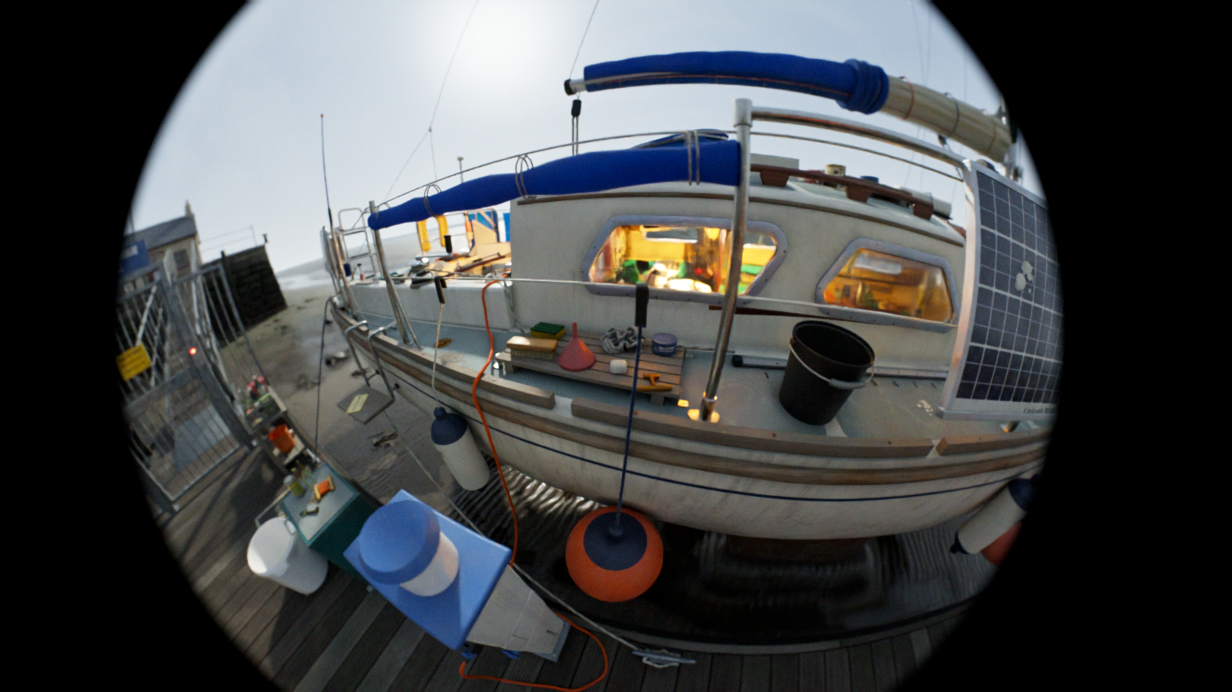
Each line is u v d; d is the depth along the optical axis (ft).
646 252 2.826
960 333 0.660
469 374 2.453
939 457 0.959
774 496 1.664
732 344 2.745
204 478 2.815
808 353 1.499
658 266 2.825
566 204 2.929
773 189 2.285
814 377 1.499
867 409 1.611
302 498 2.445
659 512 2.496
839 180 2.052
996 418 0.500
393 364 3.218
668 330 2.952
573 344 2.379
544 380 2.518
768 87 3.337
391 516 0.955
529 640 1.541
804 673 1.312
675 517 2.473
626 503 2.614
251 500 3.165
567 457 2.374
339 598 2.275
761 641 2.103
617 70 3.900
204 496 2.377
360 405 3.469
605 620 2.893
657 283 2.880
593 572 1.949
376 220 2.411
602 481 2.403
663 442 1.819
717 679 1.680
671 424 1.749
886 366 2.005
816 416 1.586
